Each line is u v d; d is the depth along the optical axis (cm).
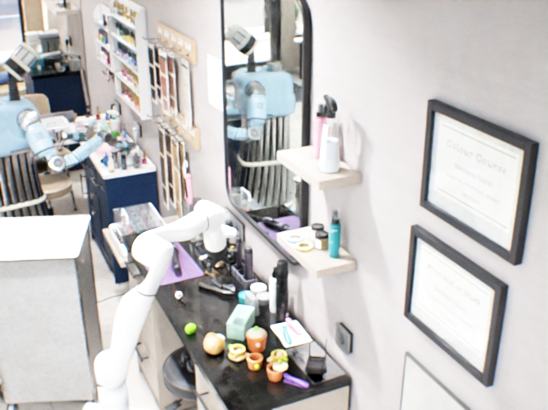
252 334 259.8
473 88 168.5
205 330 275.8
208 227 236.3
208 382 249.3
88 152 410.9
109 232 398.0
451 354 190.0
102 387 229.4
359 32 209.9
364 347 239.2
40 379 338.7
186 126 370.8
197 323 280.2
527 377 167.3
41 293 321.2
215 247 251.5
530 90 151.8
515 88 155.8
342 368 256.9
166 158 424.5
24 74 408.9
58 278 319.1
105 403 227.4
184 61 350.0
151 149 453.3
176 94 385.3
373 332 232.0
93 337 354.4
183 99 375.4
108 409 228.0
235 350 260.6
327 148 219.8
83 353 335.3
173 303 293.5
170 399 346.0
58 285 320.5
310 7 234.3
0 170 412.4
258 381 247.4
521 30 151.1
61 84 613.2
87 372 339.6
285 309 279.6
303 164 229.4
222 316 284.8
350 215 233.3
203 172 364.9
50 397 343.1
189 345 266.8
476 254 177.7
